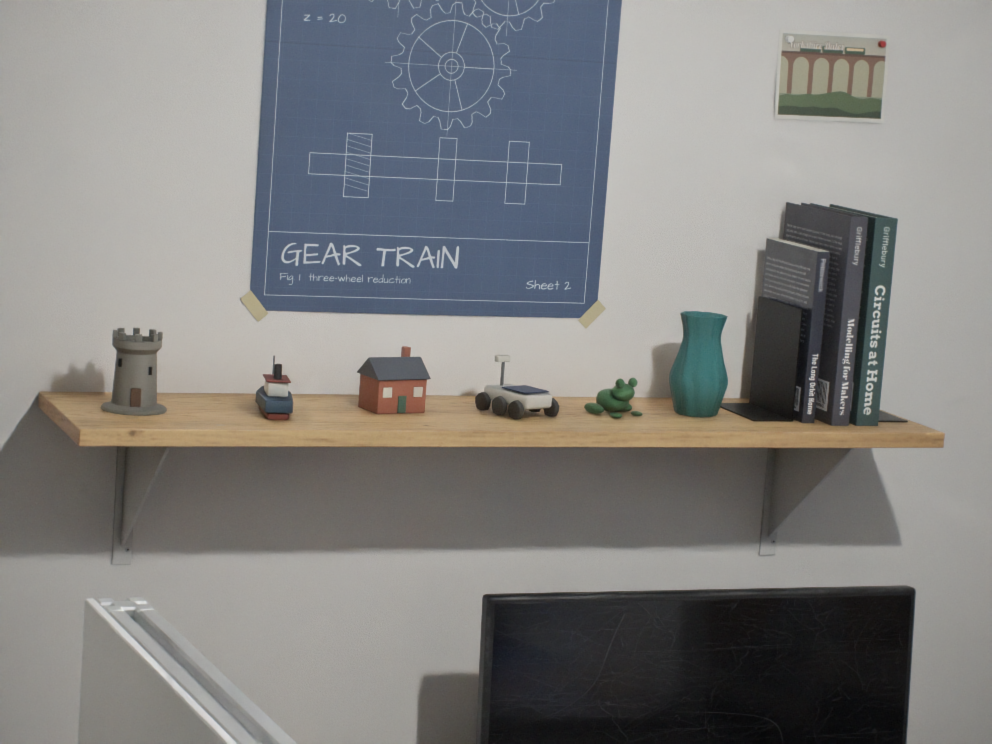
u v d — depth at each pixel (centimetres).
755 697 291.7
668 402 298.1
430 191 286.8
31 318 273.4
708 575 308.0
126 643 142.2
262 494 286.0
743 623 290.2
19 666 279.4
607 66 291.9
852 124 304.6
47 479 277.0
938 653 321.6
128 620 146.7
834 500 312.5
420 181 286.2
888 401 312.8
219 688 134.6
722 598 288.9
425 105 285.0
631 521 303.1
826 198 305.0
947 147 309.7
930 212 310.4
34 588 278.5
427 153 286.0
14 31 267.6
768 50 299.0
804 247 290.5
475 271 290.4
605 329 297.6
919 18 305.4
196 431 259.1
